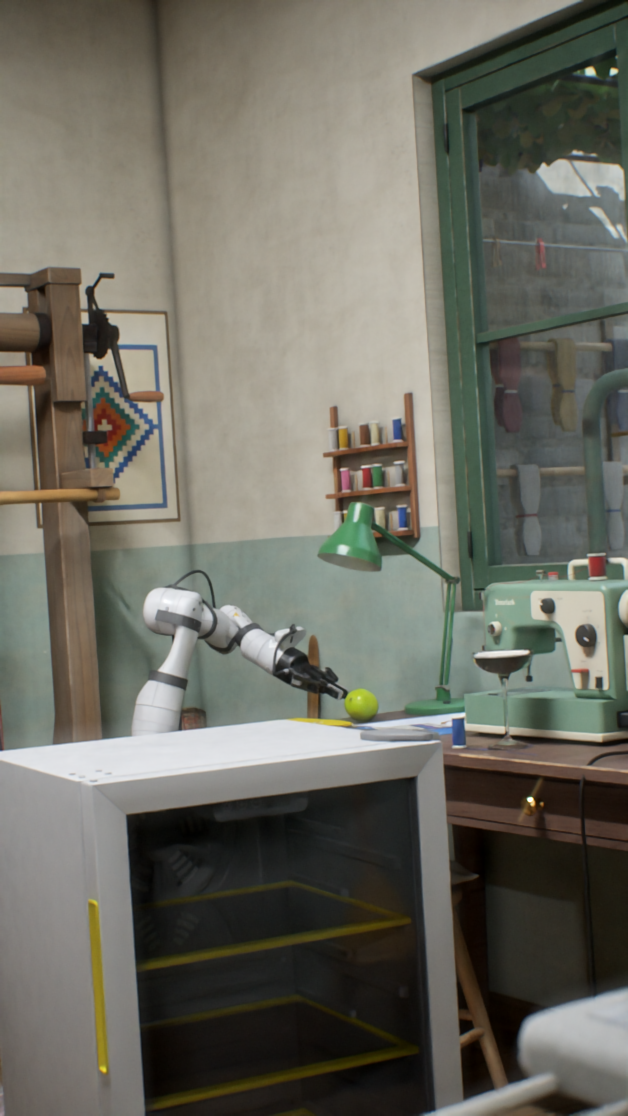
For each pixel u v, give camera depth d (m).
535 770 2.725
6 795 2.282
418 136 3.811
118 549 4.626
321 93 4.092
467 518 3.826
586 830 2.690
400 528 3.888
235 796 2.057
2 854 2.317
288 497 4.327
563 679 3.522
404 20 3.813
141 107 4.682
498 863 3.736
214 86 4.485
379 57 3.896
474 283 3.770
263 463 4.413
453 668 3.818
